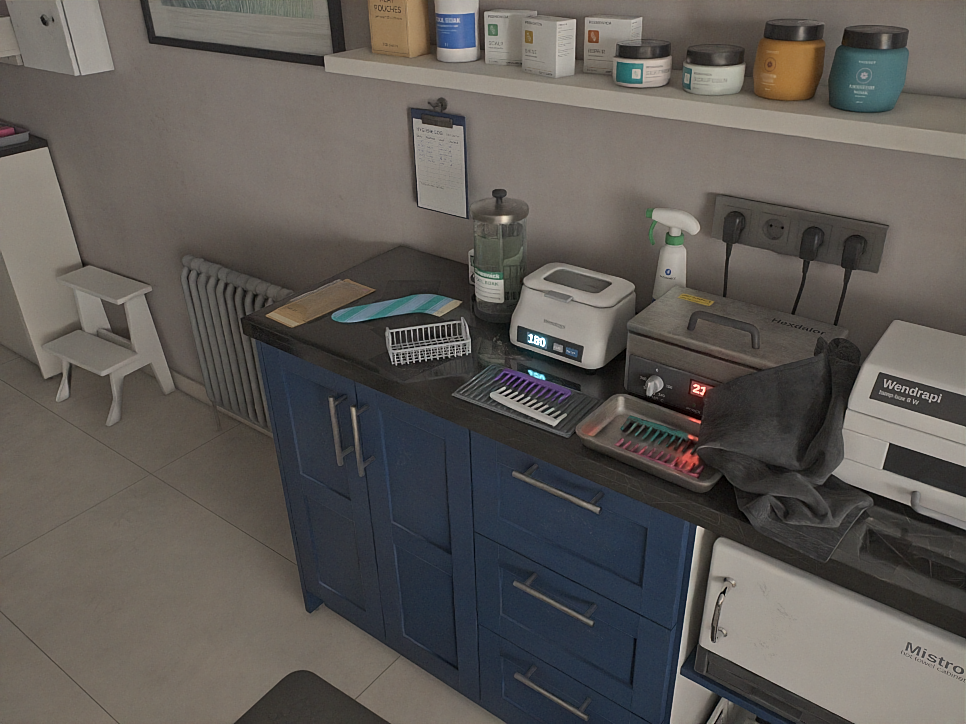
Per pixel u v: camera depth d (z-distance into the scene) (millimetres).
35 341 3213
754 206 1458
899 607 1041
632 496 1248
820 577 1097
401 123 1926
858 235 1370
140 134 2641
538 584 1515
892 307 1405
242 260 2580
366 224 2149
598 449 1280
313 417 1769
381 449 1648
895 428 1111
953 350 1169
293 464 1895
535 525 1460
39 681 2019
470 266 1831
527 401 1418
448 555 1658
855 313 1449
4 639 2137
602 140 1617
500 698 1762
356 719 1898
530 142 1724
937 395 1088
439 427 1502
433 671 1894
